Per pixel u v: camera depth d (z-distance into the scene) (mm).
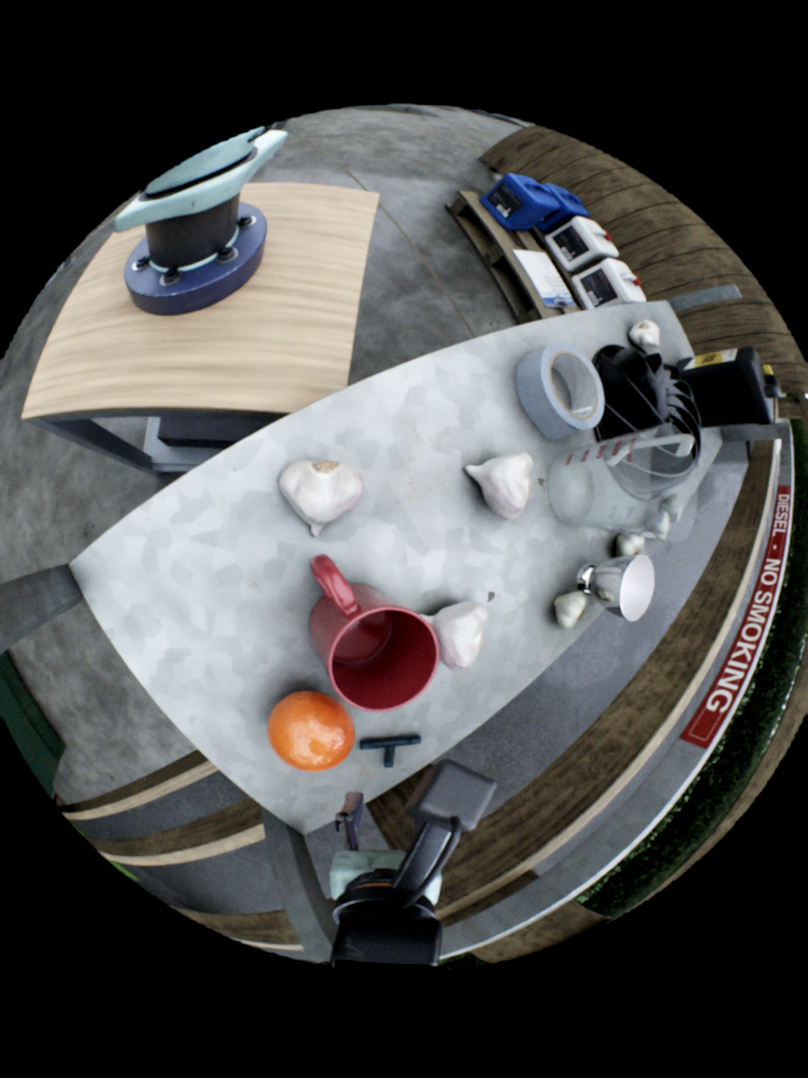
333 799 336
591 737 350
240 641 298
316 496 266
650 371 370
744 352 352
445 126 1087
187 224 166
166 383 285
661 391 378
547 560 416
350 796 217
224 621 292
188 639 280
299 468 270
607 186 790
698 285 881
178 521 273
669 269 969
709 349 1088
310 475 269
